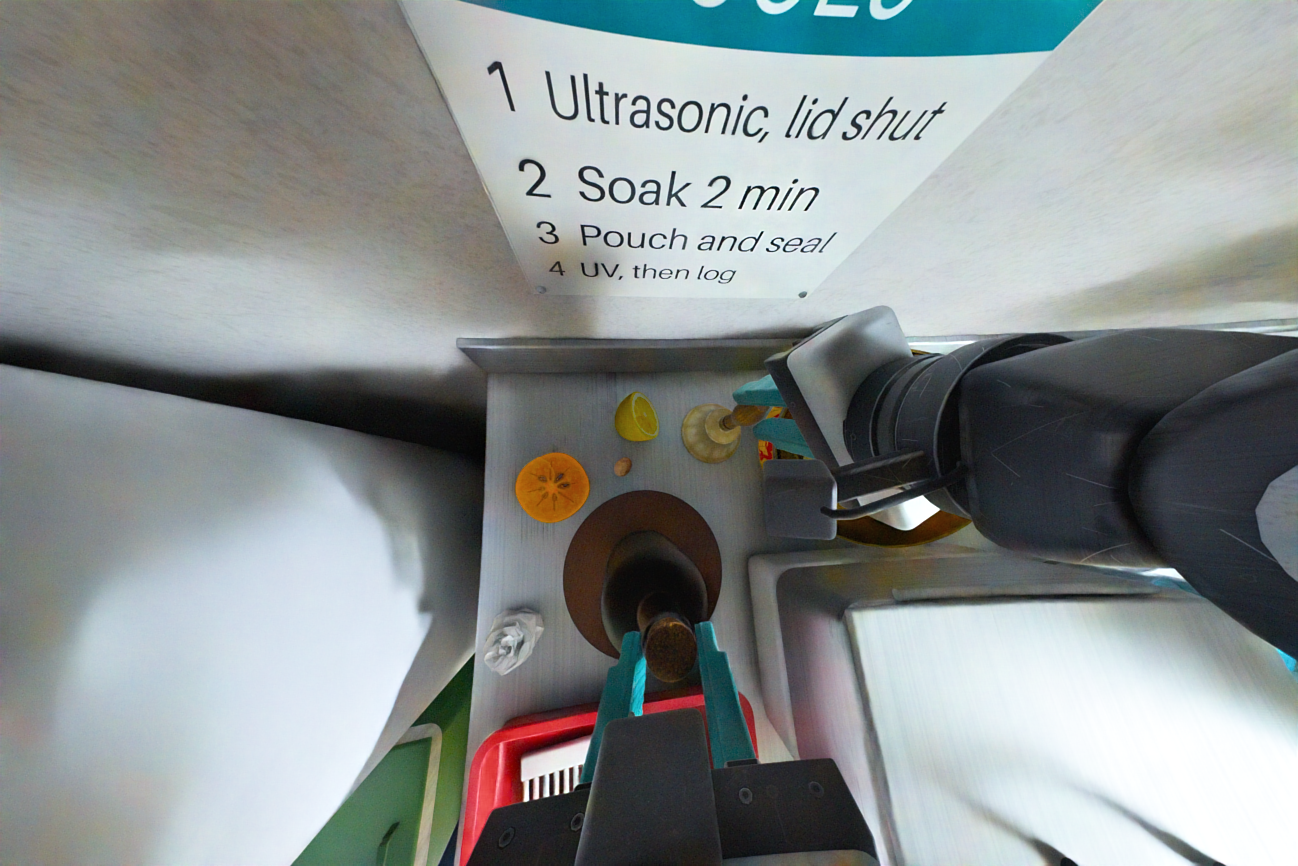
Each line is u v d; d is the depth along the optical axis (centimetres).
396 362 40.3
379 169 17.6
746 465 44.4
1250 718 25.4
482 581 38.1
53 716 16.5
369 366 41.2
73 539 18.3
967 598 25.6
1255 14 16.0
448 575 43.1
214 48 14.0
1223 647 26.1
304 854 64.1
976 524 11.7
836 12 12.8
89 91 15.7
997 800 22.6
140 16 13.5
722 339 38.3
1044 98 17.1
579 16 12.3
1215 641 26.1
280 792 25.0
